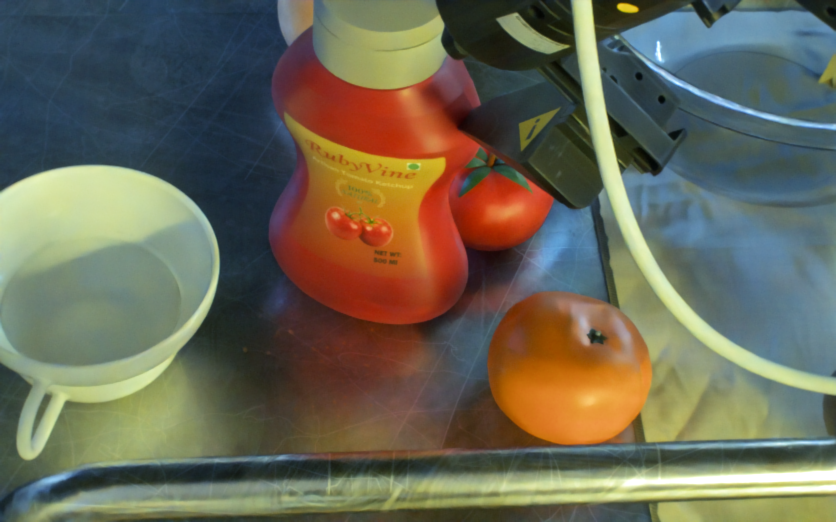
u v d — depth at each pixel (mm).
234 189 847
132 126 870
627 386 738
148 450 750
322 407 769
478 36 579
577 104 627
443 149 700
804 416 781
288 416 765
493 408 775
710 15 510
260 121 877
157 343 778
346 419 766
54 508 617
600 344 744
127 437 753
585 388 732
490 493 629
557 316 746
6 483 735
